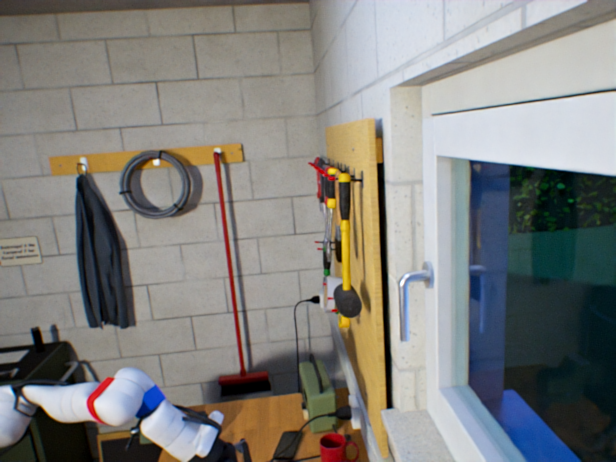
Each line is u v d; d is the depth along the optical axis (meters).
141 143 2.350
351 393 1.609
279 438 1.662
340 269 1.667
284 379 2.759
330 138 1.600
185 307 2.582
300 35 2.316
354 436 1.645
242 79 2.333
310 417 1.648
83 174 2.295
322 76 1.995
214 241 2.513
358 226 1.178
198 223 2.480
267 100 2.372
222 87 2.331
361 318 1.272
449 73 0.712
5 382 2.098
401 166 0.926
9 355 2.363
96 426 2.690
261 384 2.749
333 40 1.567
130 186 2.328
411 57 0.733
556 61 0.463
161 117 2.331
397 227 0.955
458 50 0.549
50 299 2.484
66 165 2.312
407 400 1.057
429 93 0.848
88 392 0.886
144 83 2.284
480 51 0.518
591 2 0.327
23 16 2.153
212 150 2.378
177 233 2.480
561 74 0.458
